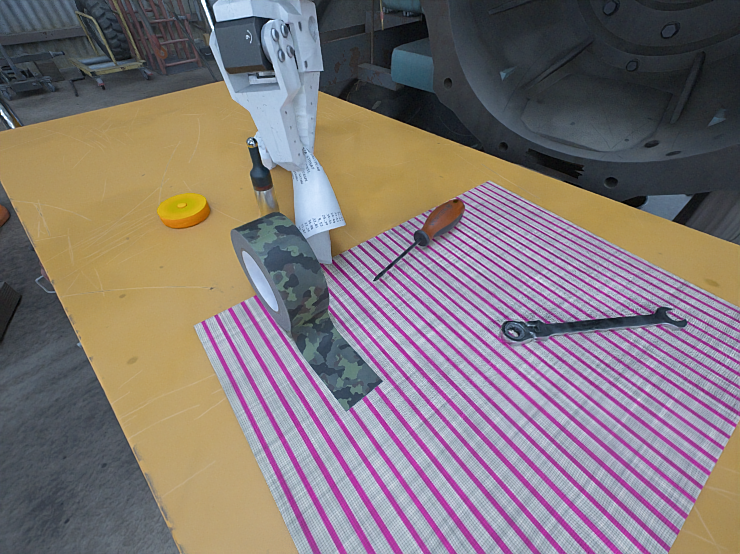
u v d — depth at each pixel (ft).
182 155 1.563
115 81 10.290
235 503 0.617
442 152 1.592
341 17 3.532
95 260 1.067
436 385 0.770
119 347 0.846
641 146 1.523
